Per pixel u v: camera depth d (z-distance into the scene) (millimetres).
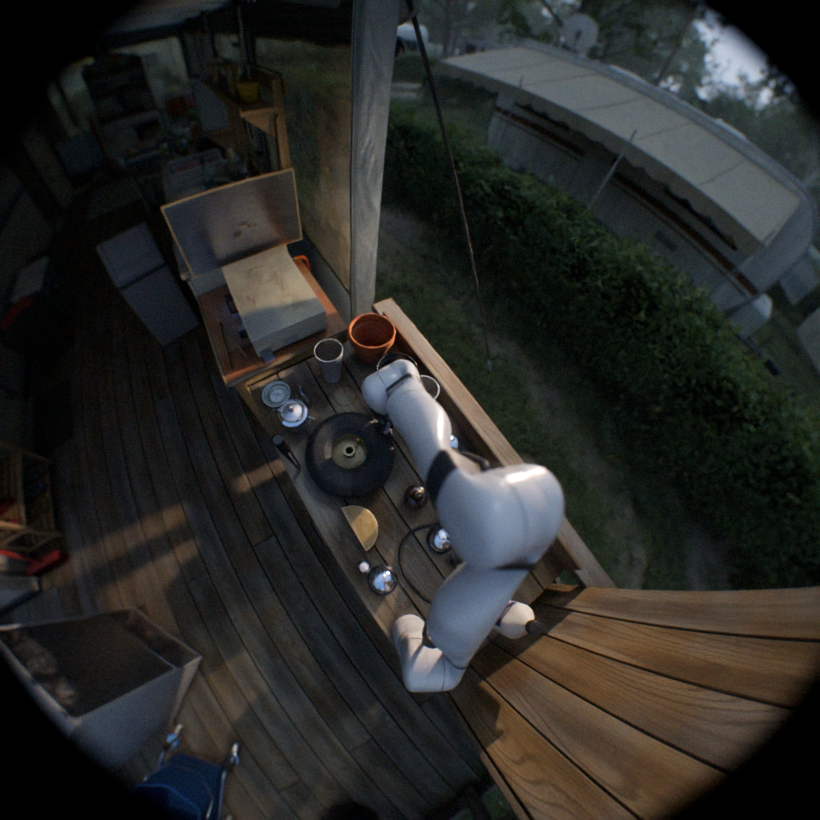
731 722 194
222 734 942
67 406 1530
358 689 1189
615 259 2109
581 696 418
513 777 320
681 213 3156
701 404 2181
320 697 1138
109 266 1278
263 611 1296
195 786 629
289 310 1165
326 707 1118
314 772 935
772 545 1649
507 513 239
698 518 2346
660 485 2500
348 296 1465
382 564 780
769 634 251
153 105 2778
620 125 2312
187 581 1277
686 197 2010
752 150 2047
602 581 794
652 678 348
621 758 252
